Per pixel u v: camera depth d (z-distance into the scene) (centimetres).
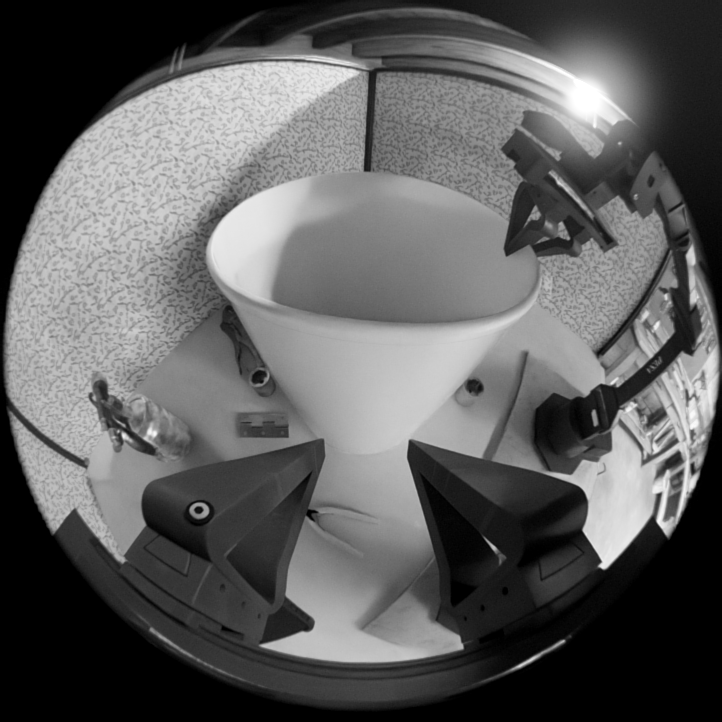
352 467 38.9
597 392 31.0
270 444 40.3
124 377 38.5
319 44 37.2
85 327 23.3
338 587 25.5
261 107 28.4
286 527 5.9
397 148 59.0
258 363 48.0
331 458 39.6
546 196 10.6
